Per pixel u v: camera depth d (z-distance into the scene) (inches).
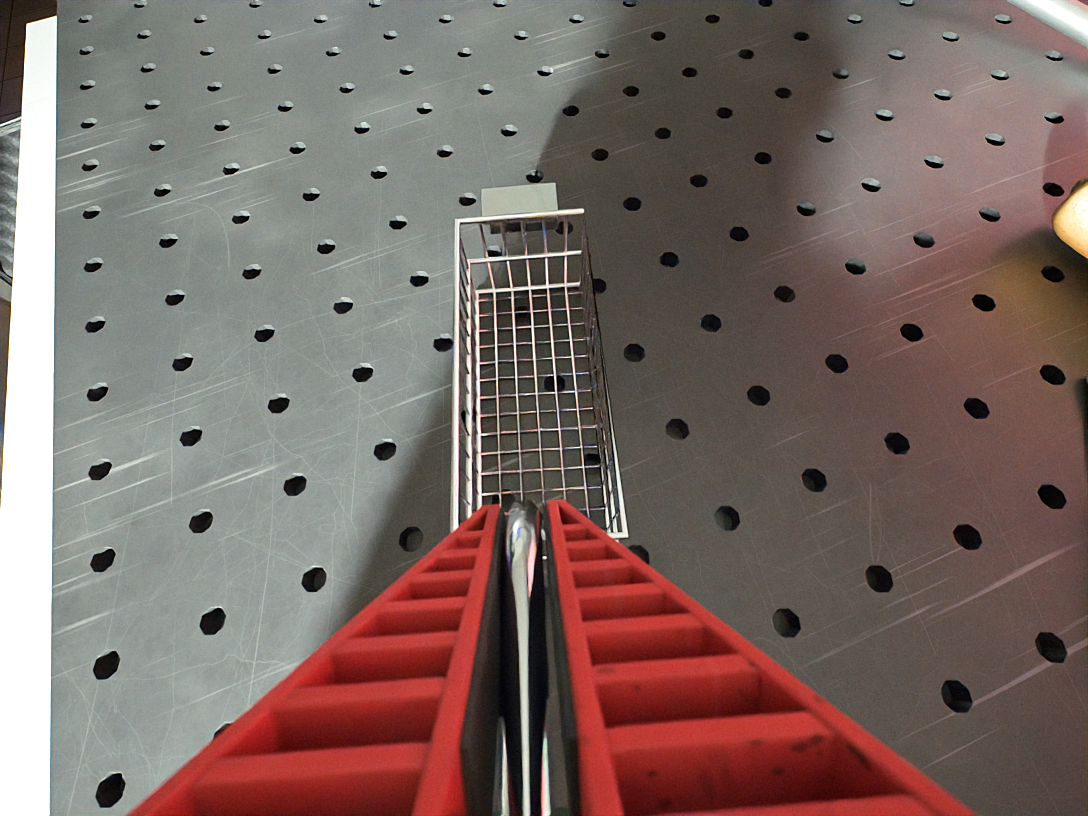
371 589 9.00
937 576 8.64
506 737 2.70
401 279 11.82
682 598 2.61
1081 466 9.29
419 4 16.38
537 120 13.84
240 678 8.52
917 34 14.55
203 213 13.00
